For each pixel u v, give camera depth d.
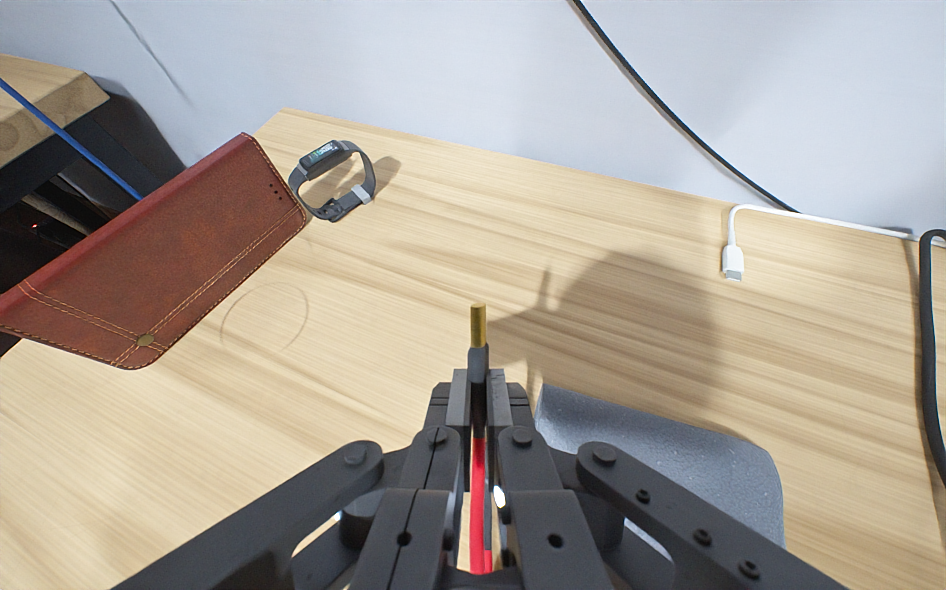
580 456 0.077
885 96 0.195
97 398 0.217
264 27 0.323
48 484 0.193
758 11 0.188
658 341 0.212
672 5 0.199
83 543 0.177
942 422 0.179
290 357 0.223
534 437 0.084
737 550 0.056
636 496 0.066
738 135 0.241
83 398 0.218
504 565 0.064
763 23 0.191
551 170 0.297
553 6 0.222
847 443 0.177
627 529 0.080
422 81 0.304
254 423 0.203
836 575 0.152
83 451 0.201
